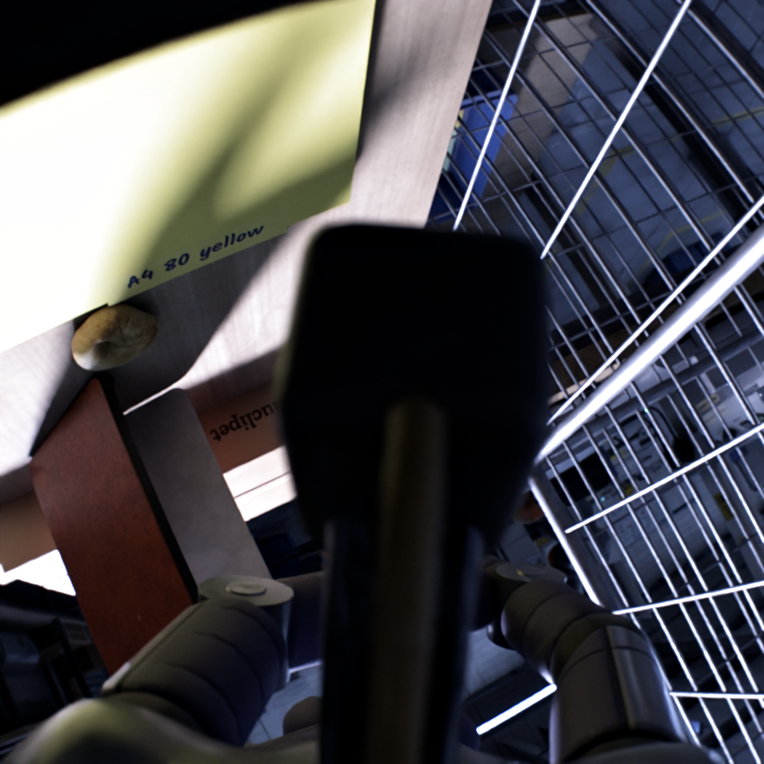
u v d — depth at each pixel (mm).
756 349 1044
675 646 628
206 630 125
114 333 377
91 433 446
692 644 9124
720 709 6953
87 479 454
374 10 259
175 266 355
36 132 228
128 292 353
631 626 147
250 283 444
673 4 1715
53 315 336
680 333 456
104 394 435
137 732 77
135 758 73
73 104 226
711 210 3712
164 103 250
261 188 333
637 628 148
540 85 1432
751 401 1259
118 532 437
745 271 375
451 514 53
